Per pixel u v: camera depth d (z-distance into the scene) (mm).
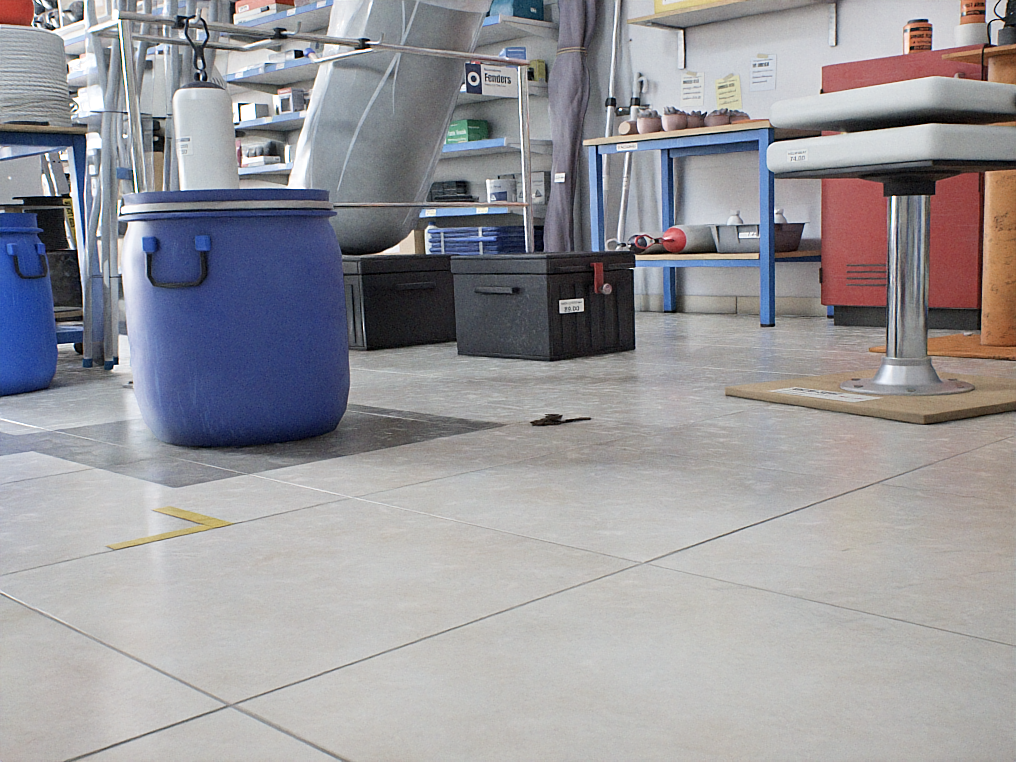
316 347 1814
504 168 5023
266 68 5528
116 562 1160
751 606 967
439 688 810
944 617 926
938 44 3667
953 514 1253
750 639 889
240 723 762
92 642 927
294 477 1556
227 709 785
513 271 2922
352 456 1695
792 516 1265
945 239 3362
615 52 4492
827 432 1777
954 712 745
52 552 1208
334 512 1347
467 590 1035
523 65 3324
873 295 3547
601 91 4644
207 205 1714
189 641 923
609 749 707
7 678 854
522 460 1630
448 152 4910
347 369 1913
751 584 1028
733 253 3900
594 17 4477
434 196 4886
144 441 1880
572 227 4586
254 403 1766
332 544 1205
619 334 3059
